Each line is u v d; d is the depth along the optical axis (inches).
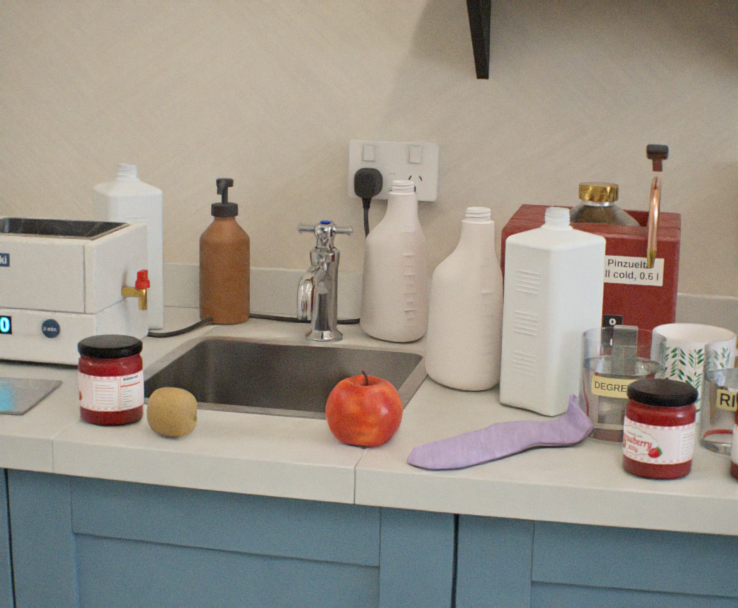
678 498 49.22
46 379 61.53
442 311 61.34
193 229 76.72
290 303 75.76
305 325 73.54
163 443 53.67
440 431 55.99
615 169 71.37
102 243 62.72
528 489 50.29
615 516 49.83
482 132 72.40
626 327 56.42
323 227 69.01
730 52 68.95
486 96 71.98
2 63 77.10
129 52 75.43
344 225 74.92
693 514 49.22
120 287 65.15
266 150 74.97
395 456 52.82
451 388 62.22
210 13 74.07
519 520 52.10
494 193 72.92
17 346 63.67
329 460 52.20
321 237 69.24
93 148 76.98
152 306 71.22
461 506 50.95
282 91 74.14
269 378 69.73
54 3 75.75
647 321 62.64
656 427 49.97
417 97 72.73
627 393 50.87
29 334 63.41
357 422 52.97
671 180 70.89
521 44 71.07
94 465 53.70
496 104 71.96
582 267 57.80
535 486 50.22
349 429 53.18
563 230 57.90
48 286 62.73
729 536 50.57
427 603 53.54
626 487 49.77
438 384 62.83
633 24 69.69
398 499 51.39
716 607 51.53
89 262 62.07
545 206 69.84
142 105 75.89
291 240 75.70
